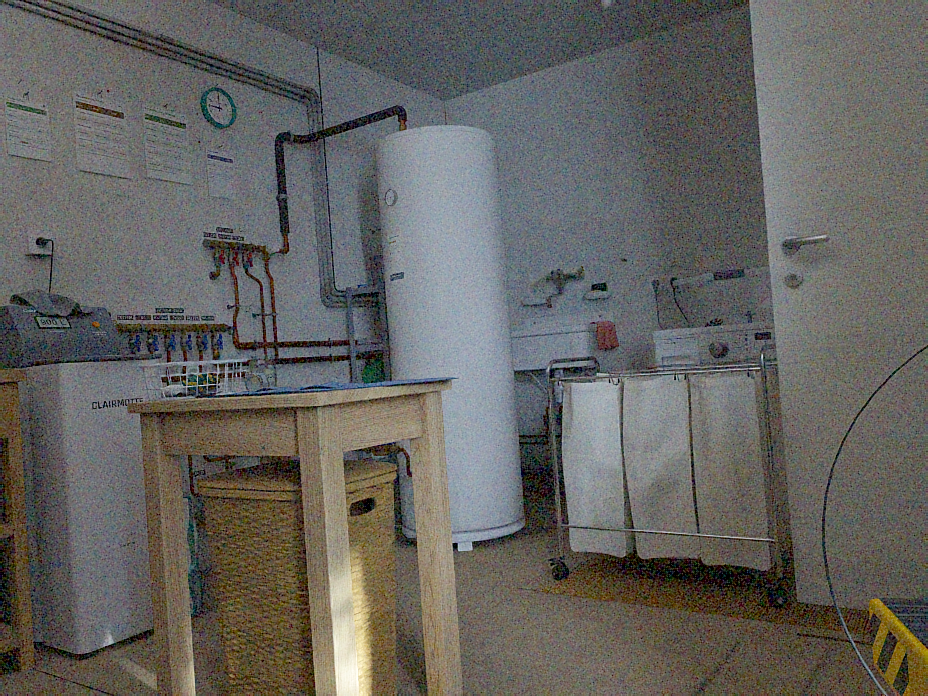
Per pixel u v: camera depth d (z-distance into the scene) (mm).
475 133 3188
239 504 1629
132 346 2855
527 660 1935
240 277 3362
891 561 2055
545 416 4404
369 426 1565
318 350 3728
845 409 2109
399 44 3908
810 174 2144
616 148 4154
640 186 4083
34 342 2324
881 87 2036
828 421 2136
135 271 2944
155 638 1734
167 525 1720
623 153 4132
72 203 2757
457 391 3108
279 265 3557
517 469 3268
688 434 2397
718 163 3847
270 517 1578
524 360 4137
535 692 1748
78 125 2792
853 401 2097
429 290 3123
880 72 2036
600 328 4004
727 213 3828
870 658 1805
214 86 3320
